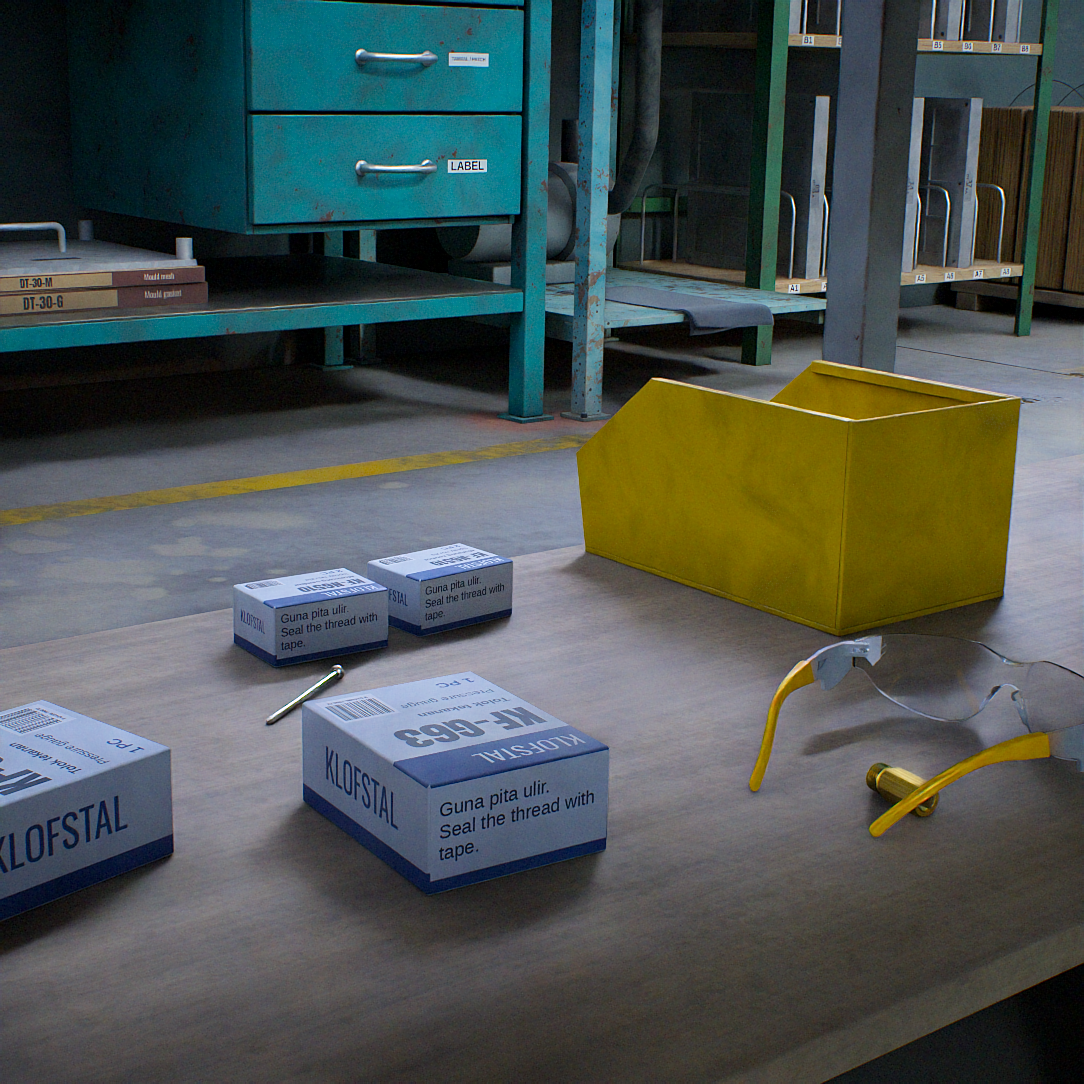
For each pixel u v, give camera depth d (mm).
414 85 2566
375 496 2304
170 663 968
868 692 947
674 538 1139
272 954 654
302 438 2650
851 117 1348
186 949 657
